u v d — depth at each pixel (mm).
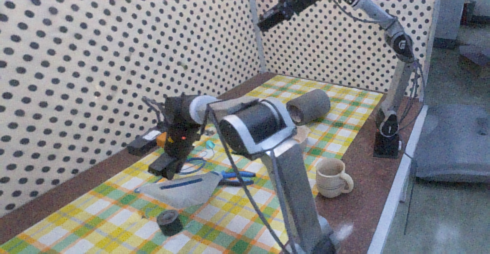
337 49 1421
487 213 1679
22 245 682
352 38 1363
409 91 1392
